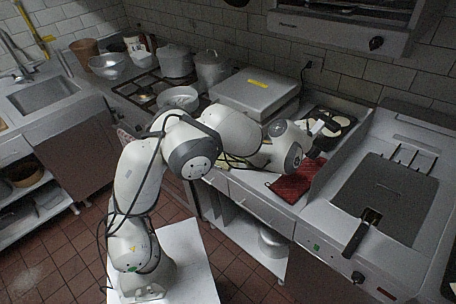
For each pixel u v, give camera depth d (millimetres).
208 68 1484
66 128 1727
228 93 1252
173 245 1059
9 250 1962
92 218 2113
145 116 1505
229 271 1717
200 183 1645
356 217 923
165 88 1800
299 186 1014
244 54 1644
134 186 587
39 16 1923
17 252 1944
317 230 916
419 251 824
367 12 787
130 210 583
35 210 1969
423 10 651
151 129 627
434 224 886
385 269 793
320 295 1190
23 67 1893
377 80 1179
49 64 2073
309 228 944
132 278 877
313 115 946
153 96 1726
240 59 1692
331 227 908
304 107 1443
